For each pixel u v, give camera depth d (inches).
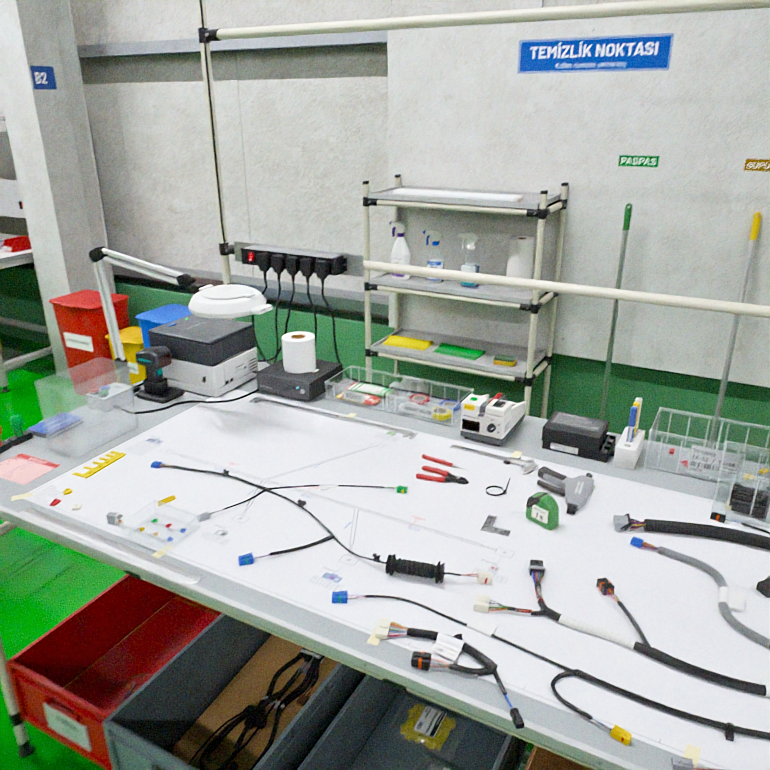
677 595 50.02
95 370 170.35
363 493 63.26
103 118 176.79
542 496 57.62
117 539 56.95
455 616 48.16
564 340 130.25
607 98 112.66
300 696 74.39
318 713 67.50
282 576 52.34
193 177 169.13
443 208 118.41
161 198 176.55
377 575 52.37
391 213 138.68
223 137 160.73
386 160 142.86
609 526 58.12
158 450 71.32
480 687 42.38
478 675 43.01
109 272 185.37
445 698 42.12
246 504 61.69
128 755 63.76
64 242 177.56
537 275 114.41
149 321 153.30
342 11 136.52
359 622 47.68
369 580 51.83
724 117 105.75
